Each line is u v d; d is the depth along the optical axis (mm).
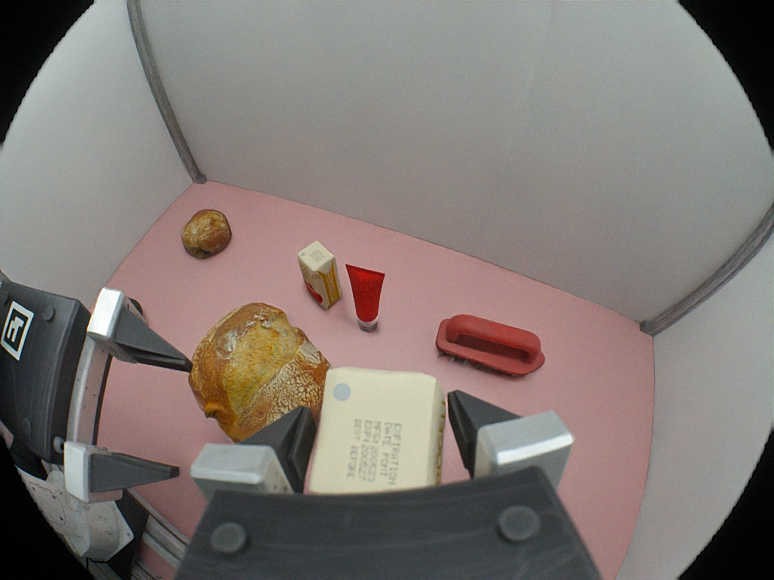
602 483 307
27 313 56
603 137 251
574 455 334
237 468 53
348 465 73
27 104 119
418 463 72
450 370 404
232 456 56
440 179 404
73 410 61
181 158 546
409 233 525
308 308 448
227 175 576
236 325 330
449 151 360
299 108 380
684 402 291
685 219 259
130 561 179
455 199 423
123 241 475
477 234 462
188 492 292
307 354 340
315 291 402
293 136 429
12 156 144
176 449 321
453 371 403
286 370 309
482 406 76
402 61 278
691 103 155
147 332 86
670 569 114
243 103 398
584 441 344
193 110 437
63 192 299
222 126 455
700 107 150
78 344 70
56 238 312
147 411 343
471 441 68
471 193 402
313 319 439
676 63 134
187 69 356
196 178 596
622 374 396
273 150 470
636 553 213
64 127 245
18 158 164
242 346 308
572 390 386
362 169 442
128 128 384
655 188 258
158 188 520
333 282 402
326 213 554
